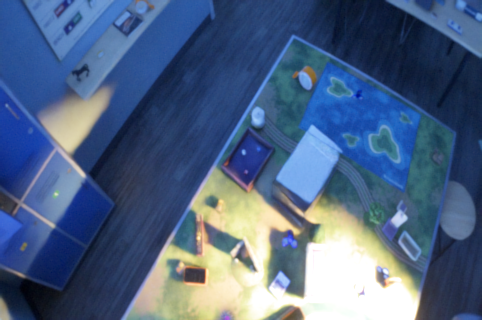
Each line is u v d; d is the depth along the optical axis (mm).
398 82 2743
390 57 2887
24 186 1488
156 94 2952
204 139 2667
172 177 2538
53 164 1648
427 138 1466
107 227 2394
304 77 1675
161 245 2293
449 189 1572
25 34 1526
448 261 1991
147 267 2226
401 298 1158
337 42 3026
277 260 1293
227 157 1485
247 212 1400
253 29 3212
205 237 1368
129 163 2640
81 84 1885
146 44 2585
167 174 2554
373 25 3104
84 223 2098
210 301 1244
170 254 1347
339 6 2634
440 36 2980
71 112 2108
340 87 1652
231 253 1271
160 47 2772
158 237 2323
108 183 2573
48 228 1768
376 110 1566
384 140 1485
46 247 1800
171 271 1313
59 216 1833
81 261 2259
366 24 3117
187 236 1377
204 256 1326
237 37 3180
